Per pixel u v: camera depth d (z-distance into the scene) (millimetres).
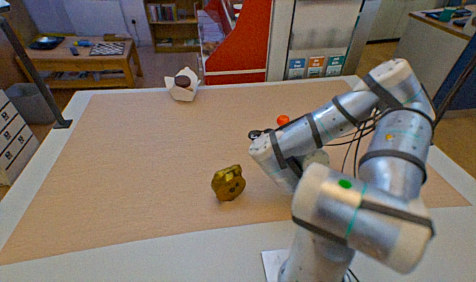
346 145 1221
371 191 476
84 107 1433
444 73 2362
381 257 453
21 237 886
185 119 1364
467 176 1096
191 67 3476
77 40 2868
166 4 3520
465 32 2193
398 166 520
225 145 1212
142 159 1139
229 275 785
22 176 1074
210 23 2506
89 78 2869
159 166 1108
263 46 1750
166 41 3795
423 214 446
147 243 858
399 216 440
